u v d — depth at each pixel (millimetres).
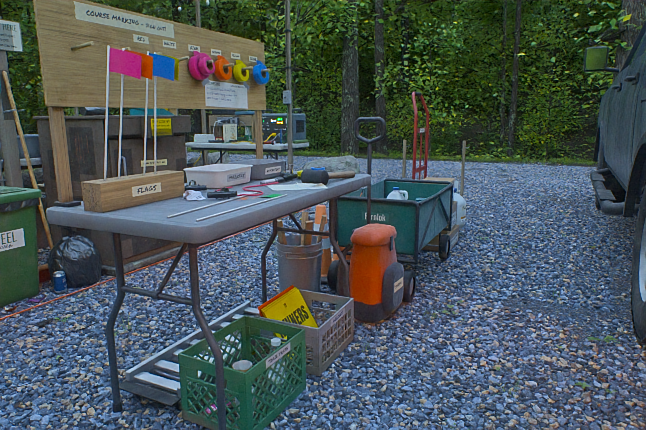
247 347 1922
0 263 2599
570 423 1621
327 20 11727
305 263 2636
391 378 1901
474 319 2441
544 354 2080
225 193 1577
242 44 2207
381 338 2252
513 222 4665
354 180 2067
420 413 1667
